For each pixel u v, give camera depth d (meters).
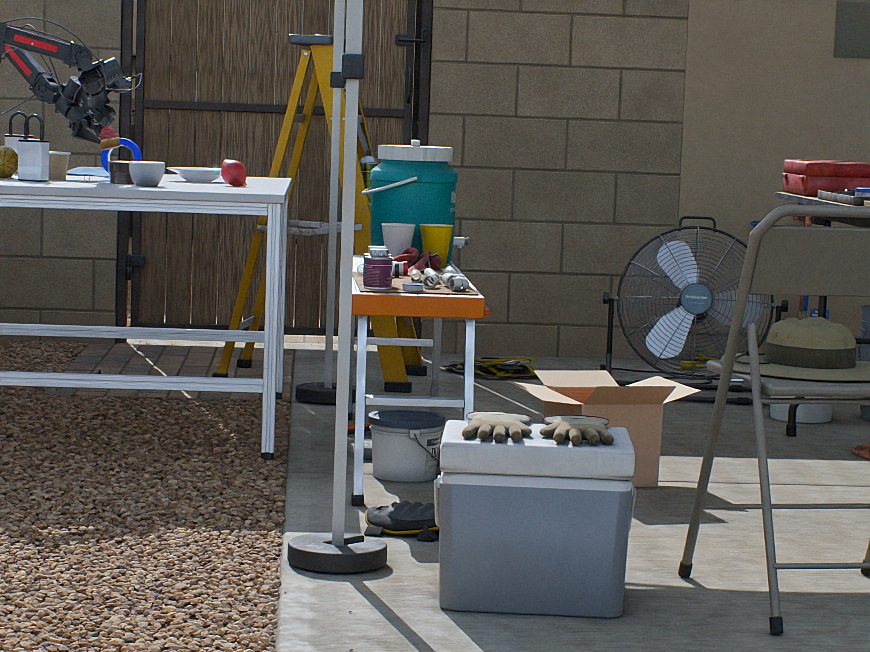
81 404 6.316
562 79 7.897
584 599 3.873
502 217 7.943
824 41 7.944
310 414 6.287
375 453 5.242
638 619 3.881
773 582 3.812
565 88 7.901
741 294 3.921
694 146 7.958
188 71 7.849
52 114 7.790
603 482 3.845
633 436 5.235
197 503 4.828
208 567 4.164
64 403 6.318
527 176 7.931
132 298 7.925
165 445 5.637
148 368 7.221
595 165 7.942
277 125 7.893
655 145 7.948
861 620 3.938
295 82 6.844
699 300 6.892
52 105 7.786
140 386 5.417
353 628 3.737
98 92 5.759
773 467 5.636
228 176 5.766
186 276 7.936
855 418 6.629
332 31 7.866
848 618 3.950
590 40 7.886
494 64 7.878
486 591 3.879
